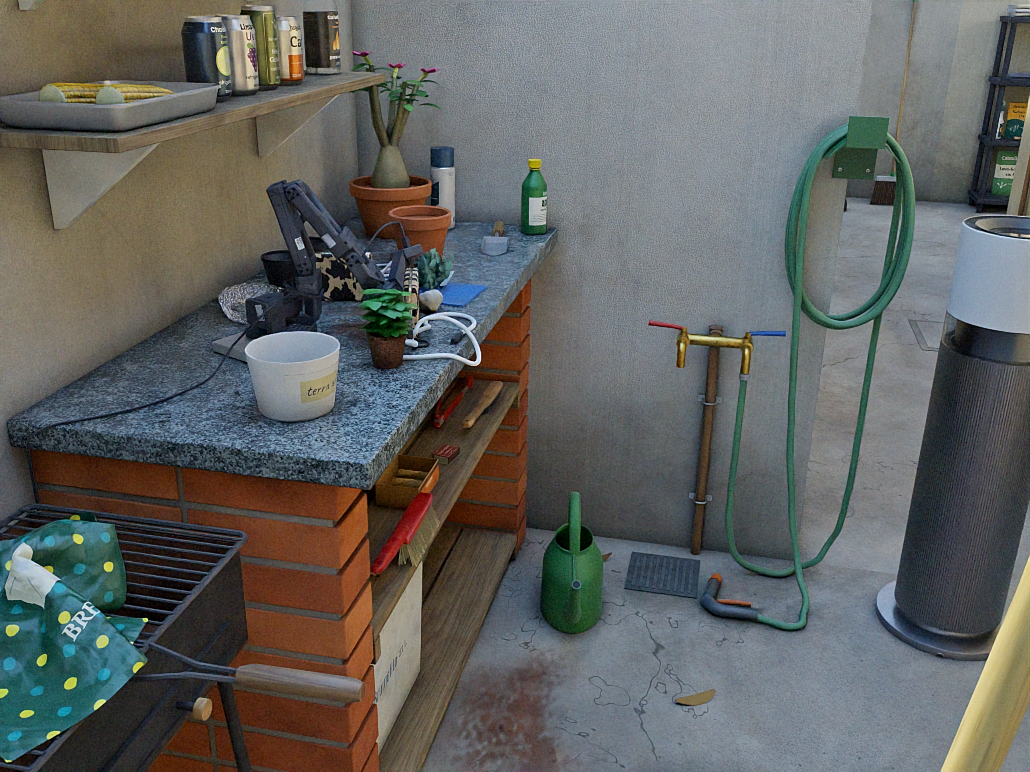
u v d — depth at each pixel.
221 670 1.017
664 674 2.219
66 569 1.077
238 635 1.288
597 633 2.355
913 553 2.321
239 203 1.943
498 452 2.562
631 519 2.724
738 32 2.223
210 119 1.389
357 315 1.793
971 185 7.004
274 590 1.397
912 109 6.911
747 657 2.278
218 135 1.840
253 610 1.419
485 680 2.192
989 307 2.038
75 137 1.198
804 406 2.501
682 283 2.456
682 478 2.646
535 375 2.632
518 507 2.620
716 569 2.618
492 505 2.623
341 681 0.977
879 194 6.944
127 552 1.219
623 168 2.387
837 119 2.242
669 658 2.272
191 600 1.135
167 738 1.120
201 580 1.181
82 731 0.972
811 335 2.432
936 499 2.231
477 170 2.467
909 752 2.003
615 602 2.473
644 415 2.605
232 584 1.257
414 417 1.421
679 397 2.565
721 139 2.313
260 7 1.645
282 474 1.284
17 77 1.318
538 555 2.671
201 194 1.801
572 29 2.298
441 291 1.923
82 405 1.404
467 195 2.496
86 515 1.192
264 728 1.497
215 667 1.019
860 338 4.339
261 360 1.323
